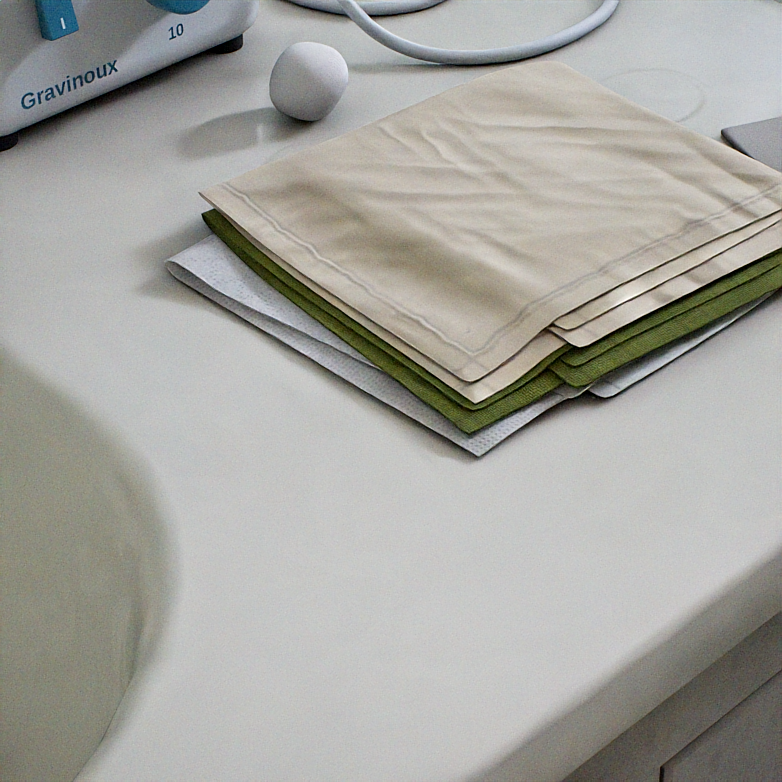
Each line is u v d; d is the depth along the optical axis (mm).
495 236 686
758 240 689
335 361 657
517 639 555
